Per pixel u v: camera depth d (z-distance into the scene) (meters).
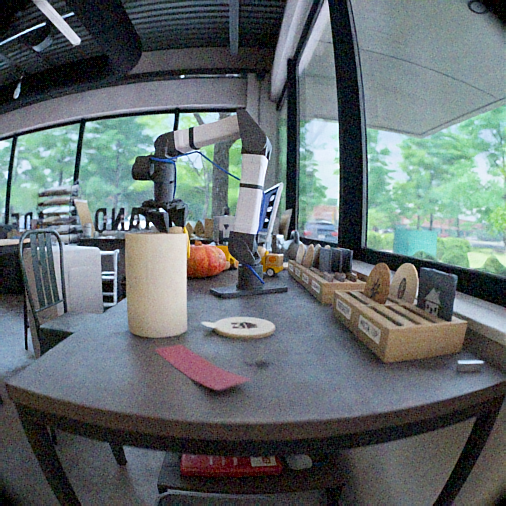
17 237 3.713
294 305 0.686
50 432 1.067
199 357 0.388
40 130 4.143
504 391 0.269
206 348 0.422
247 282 0.787
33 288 1.697
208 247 0.999
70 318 1.234
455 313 0.443
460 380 0.293
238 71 4.184
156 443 0.251
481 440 0.279
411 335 0.369
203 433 0.248
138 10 2.904
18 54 2.972
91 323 0.482
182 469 0.740
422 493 0.423
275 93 3.758
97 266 1.844
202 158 27.499
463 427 0.375
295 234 1.524
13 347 2.023
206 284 0.901
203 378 0.326
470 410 0.270
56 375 0.284
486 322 0.367
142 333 0.446
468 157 29.916
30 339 2.279
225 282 0.944
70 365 0.316
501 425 0.285
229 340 0.459
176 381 0.319
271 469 0.766
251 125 0.733
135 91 4.098
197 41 3.994
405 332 0.368
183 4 2.933
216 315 0.590
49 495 0.724
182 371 0.344
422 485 0.435
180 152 0.841
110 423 0.244
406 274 0.551
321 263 0.912
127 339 0.430
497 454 0.270
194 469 0.744
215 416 0.256
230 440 0.254
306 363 0.381
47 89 3.141
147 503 0.863
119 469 1.034
